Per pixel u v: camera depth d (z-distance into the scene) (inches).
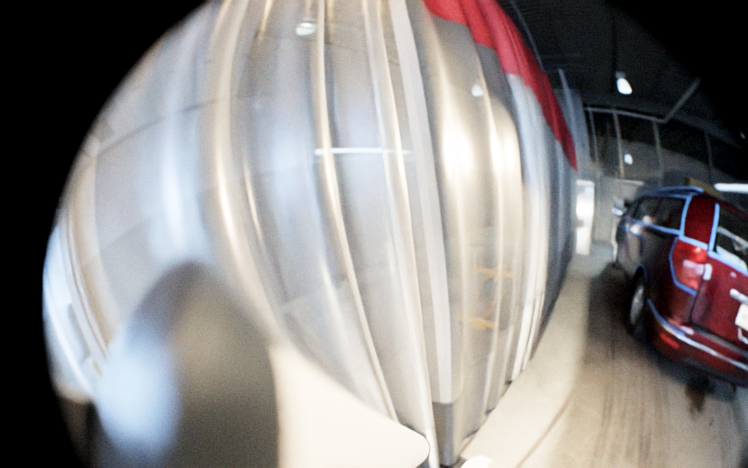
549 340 72.79
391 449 2.29
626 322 69.75
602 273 121.97
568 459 33.32
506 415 49.79
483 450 42.30
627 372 47.76
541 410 48.15
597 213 208.11
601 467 27.47
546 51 74.65
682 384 30.55
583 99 131.85
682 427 19.91
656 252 38.89
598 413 40.58
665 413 27.84
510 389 57.30
